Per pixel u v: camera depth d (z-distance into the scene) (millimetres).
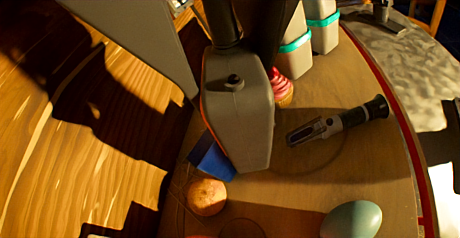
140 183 253
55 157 125
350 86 228
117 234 179
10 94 69
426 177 108
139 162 260
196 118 397
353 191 147
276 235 166
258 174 235
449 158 83
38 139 105
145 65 295
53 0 103
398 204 99
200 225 225
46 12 99
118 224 189
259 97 56
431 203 84
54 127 130
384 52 260
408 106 176
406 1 973
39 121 109
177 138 360
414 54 199
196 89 62
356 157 168
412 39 214
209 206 212
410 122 163
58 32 126
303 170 202
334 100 234
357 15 380
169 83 356
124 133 242
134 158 252
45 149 113
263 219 189
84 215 142
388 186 119
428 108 142
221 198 220
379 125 166
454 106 96
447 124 103
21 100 84
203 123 372
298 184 194
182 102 390
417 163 138
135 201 233
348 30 380
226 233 198
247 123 64
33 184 86
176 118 365
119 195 208
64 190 126
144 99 289
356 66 240
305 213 166
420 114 152
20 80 81
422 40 190
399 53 230
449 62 119
